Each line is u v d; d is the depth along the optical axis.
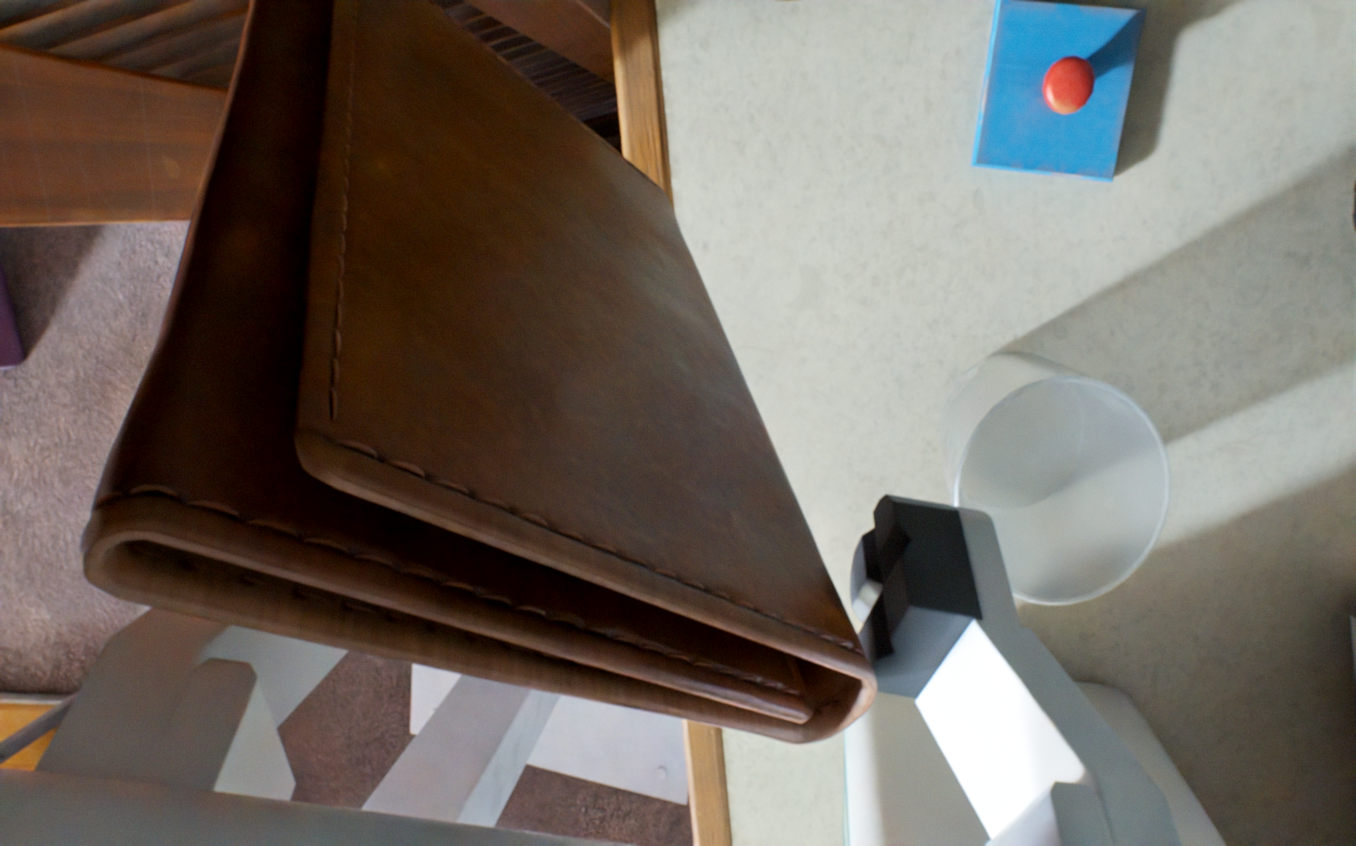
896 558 0.103
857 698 0.099
